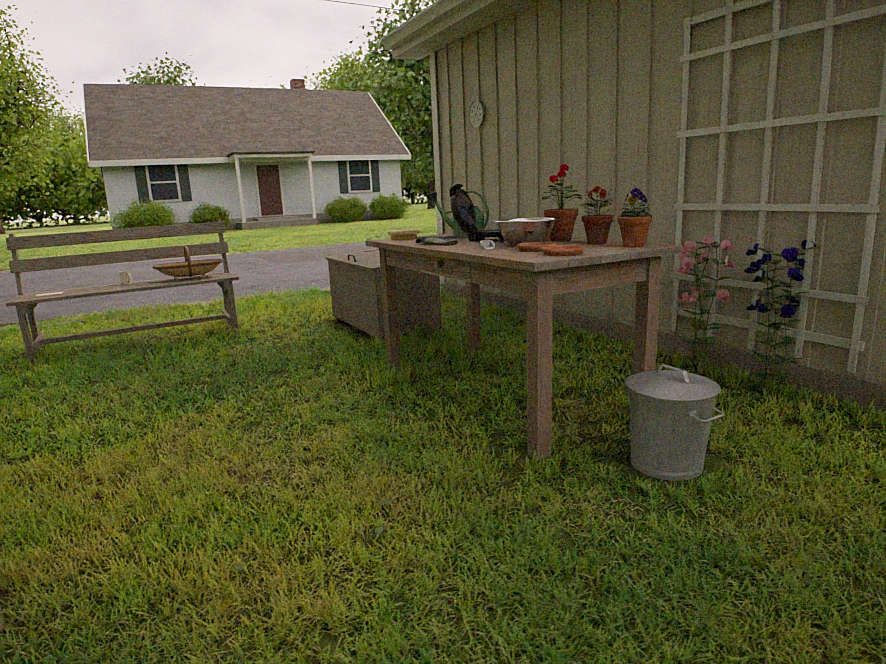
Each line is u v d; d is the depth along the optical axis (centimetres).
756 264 243.7
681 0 277.8
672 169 300.5
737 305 279.4
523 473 195.0
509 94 414.3
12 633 127.0
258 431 236.7
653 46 297.5
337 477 198.0
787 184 247.5
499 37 413.4
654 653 113.7
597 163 348.3
